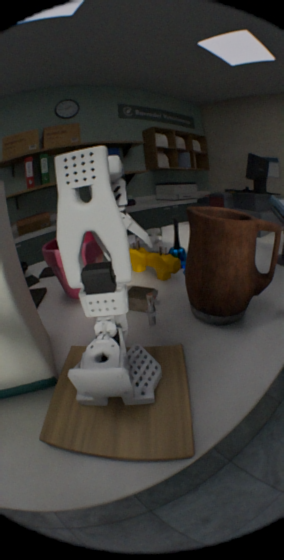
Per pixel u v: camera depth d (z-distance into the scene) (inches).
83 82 52.78
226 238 9.54
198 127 100.24
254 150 81.47
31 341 7.24
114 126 74.76
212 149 105.54
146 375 7.94
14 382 7.25
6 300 6.12
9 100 39.90
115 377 5.45
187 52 31.89
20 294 7.98
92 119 67.62
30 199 67.94
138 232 13.75
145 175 94.20
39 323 10.63
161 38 23.33
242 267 10.04
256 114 66.45
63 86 50.82
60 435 5.38
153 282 18.31
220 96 72.59
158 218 85.43
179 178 106.44
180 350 9.88
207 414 6.67
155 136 77.54
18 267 9.19
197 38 20.66
